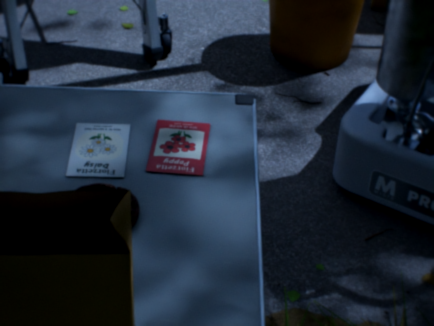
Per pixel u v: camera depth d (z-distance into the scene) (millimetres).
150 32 2506
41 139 1107
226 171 1070
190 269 935
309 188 2152
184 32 2735
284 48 2567
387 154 1987
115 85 2483
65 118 1145
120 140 1105
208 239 973
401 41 1891
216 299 902
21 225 739
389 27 1910
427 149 2097
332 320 1814
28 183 1038
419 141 2050
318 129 2350
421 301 1867
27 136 1111
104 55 2609
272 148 2276
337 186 2162
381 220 2068
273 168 2210
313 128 2353
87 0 2877
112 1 2878
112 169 1059
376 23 2827
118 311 706
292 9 2459
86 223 744
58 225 744
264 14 2847
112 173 1054
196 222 994
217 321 879
